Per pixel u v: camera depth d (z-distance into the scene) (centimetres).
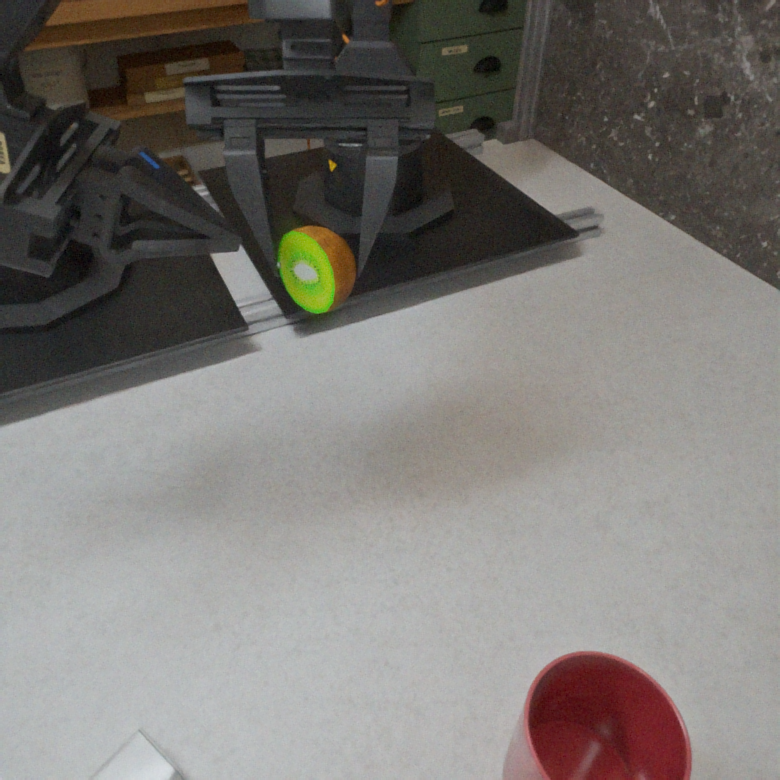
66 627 46.5
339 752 40.5
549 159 103.4
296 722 41.7
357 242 78.1
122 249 37.6
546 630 46.2
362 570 49.7
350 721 41.8
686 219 85.9
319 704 42.5
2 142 34.3
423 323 72.3
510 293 76.5
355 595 48.2
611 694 37.3
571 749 40.2
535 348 69.1
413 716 42.0
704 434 60.0
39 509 54.0
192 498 54.8
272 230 41.9
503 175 99.3
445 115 209.5
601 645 45.4
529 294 76.3
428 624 46.5
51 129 35.1
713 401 63.1
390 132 39.4
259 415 61.9
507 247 77.1
